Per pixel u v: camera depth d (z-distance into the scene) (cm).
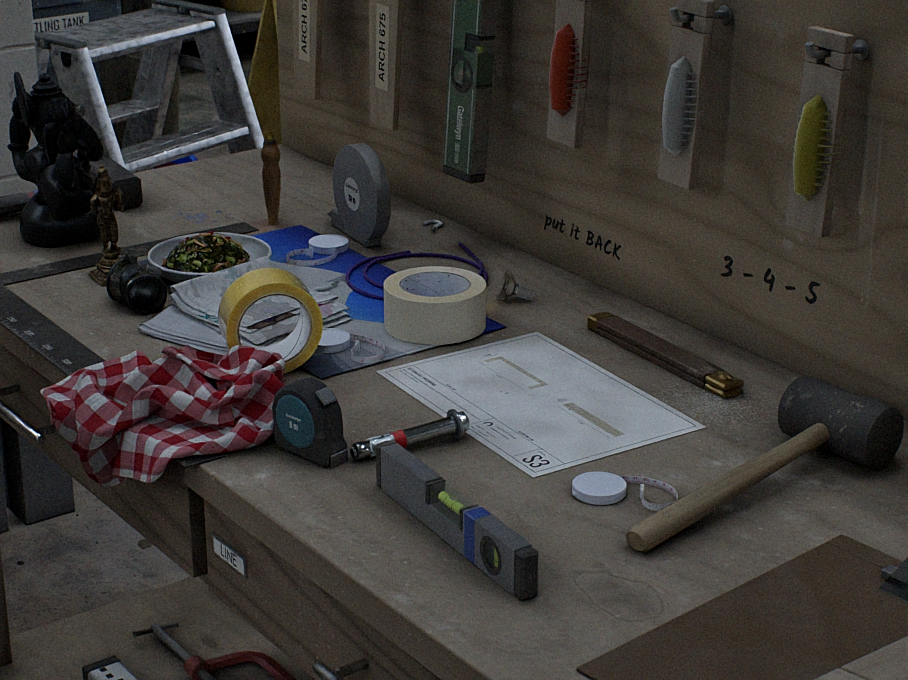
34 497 346.0
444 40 237.4
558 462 177.8
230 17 667.4
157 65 418.1
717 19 196.2
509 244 235.8
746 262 200.9
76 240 235.0
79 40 376.3
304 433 176.9
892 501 170.6
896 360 186.3
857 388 191.6
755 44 192.4
